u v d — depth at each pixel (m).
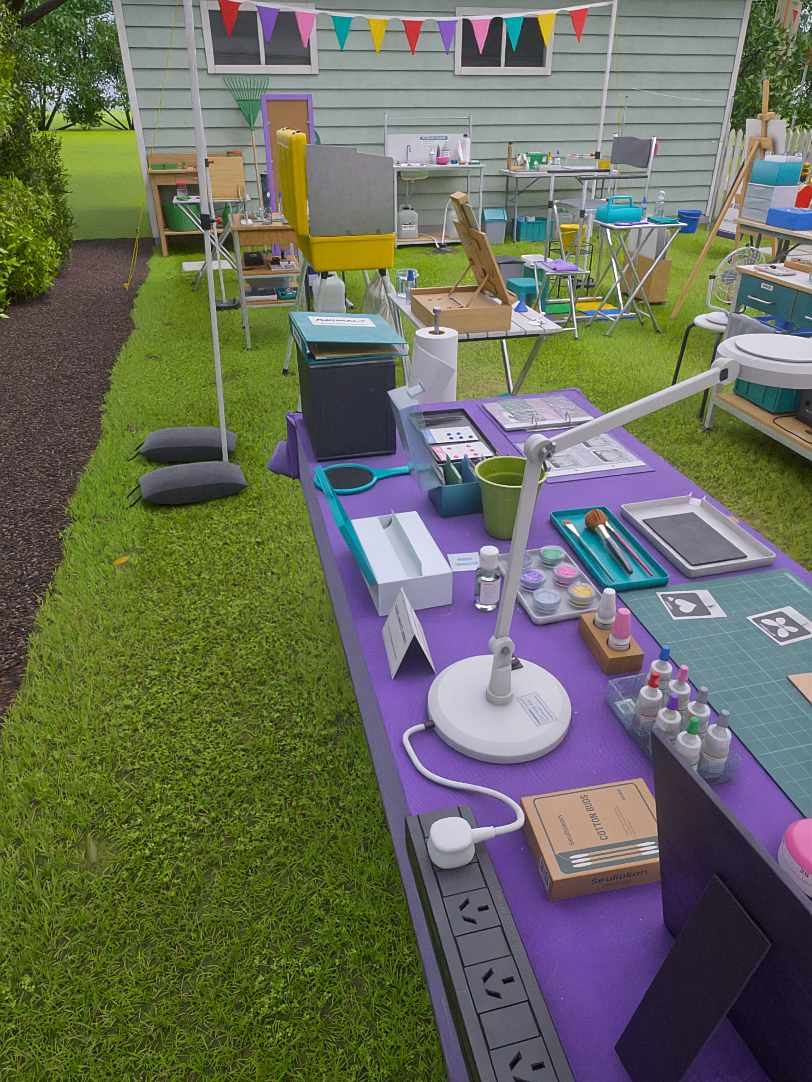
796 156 4.224
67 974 1.326
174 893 1.444
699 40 8.001
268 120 5.711
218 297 5.853
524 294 5.161
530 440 0.707
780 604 1.048
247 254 4.750
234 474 2.927
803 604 1.048
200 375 4.187
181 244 7.774
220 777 1.714
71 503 2.892
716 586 1.087
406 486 1.379
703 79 8.213
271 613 2.261
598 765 0.799
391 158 3.123
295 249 6.232
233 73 7.122
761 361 0.739
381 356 1.408
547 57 7.713
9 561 2.517
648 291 5.589
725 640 0.979
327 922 1.414
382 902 1.438
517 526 0.751
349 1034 1.229
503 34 7.539
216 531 2.701
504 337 2.345
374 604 1.055
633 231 5.687
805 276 2.930
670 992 0.506
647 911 0.655
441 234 8.129
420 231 8.297
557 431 1.600
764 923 0.438
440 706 0.846
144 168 7.341
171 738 1.822
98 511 2.813
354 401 1.422
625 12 7.683
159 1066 1.203
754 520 2.763
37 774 1.694
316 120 7.500
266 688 1.966
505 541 1.206
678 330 5.025
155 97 7.078
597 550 1.177
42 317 5.371
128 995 1.293
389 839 1.564
